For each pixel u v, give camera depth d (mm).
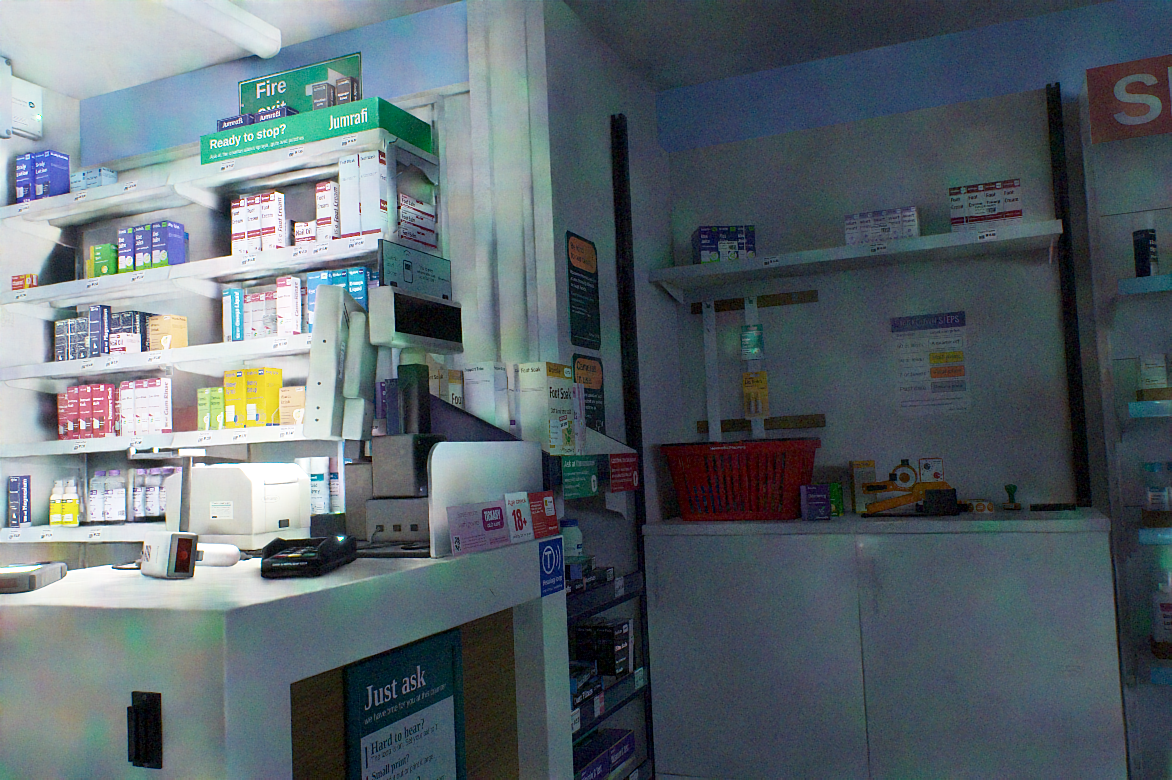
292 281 2383
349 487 1714
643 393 2823
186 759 1016
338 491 2418
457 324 1833
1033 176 2760
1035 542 2332
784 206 3041
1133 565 2595
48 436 2915
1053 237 2529
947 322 2836
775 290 3043
